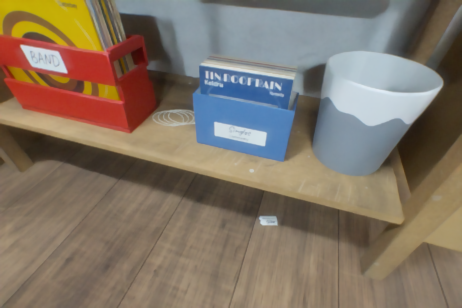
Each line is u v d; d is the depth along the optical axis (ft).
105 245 2.076
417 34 1.966
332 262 2.020
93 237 2.127
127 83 1.856
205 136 1.899
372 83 1.797
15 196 2.432
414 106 1.313
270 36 2.563
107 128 2.083
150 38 2.987
